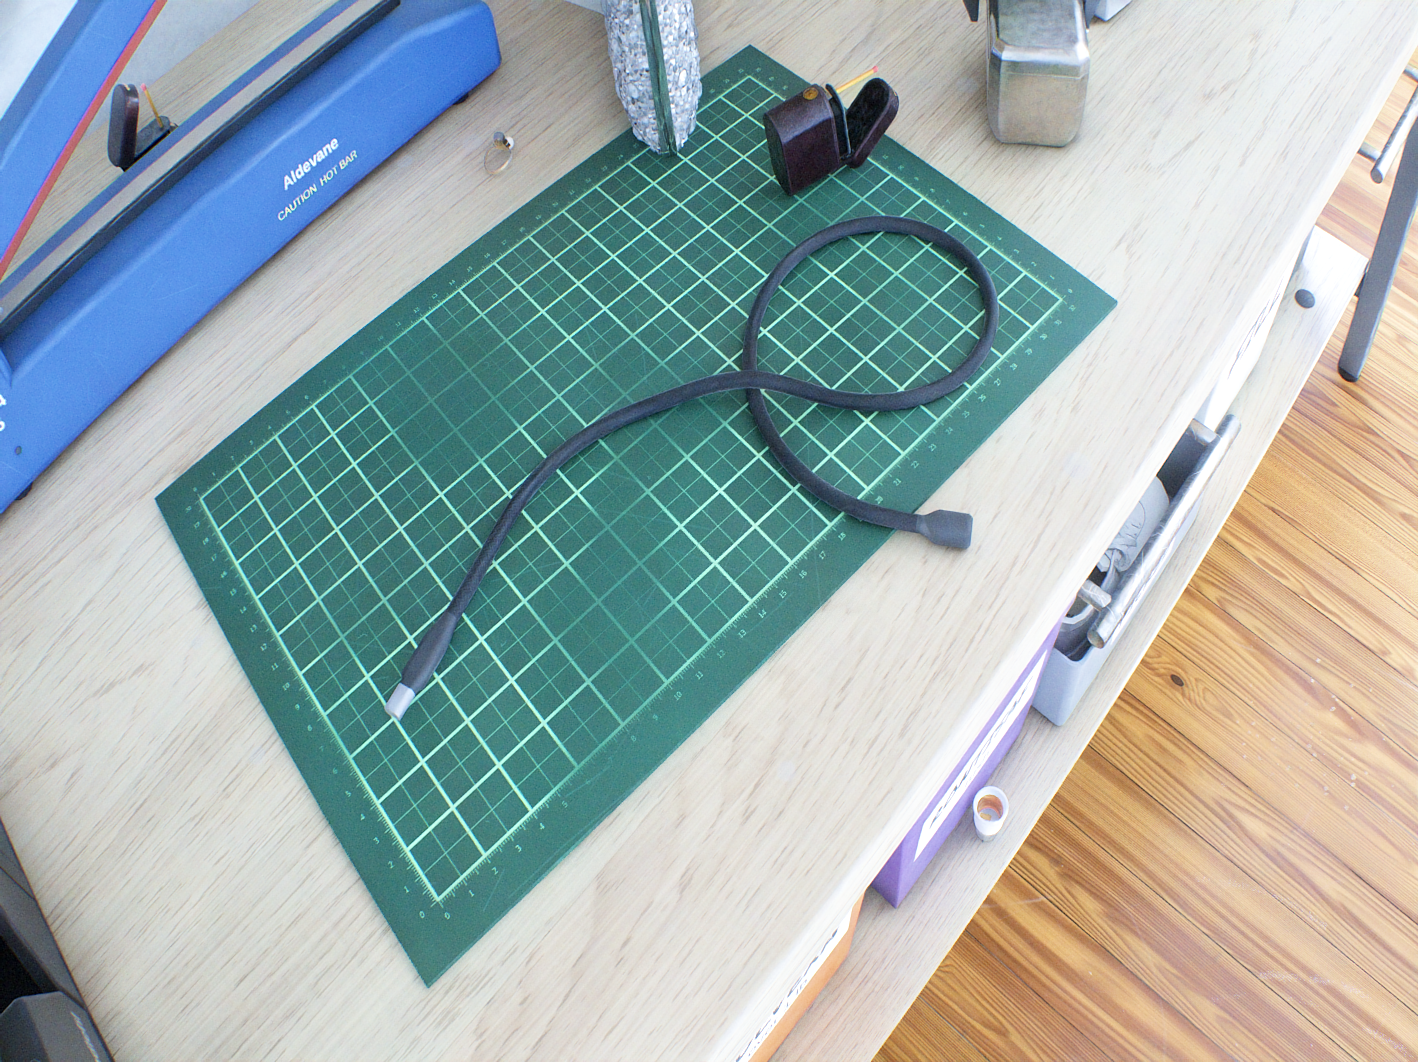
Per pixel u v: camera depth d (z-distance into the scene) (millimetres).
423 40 705
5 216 557
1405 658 1442
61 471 625
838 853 466
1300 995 1235
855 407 576
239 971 460
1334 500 1588
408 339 641
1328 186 659
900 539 542
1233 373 1339
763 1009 449
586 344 624
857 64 738
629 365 612
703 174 688
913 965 1139
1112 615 612
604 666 519
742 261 645
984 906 1347
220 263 658
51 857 494
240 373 648
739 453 574
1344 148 662
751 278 637
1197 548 1358
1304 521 1576
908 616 520
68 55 549
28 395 588
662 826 480
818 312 619
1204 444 672
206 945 467
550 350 624
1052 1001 1277
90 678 546
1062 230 640
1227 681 1461
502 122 743
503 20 810
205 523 587
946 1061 1256
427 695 520
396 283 672
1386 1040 1187
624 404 599
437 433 602
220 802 503
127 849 494
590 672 518
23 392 584
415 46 702
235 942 467
